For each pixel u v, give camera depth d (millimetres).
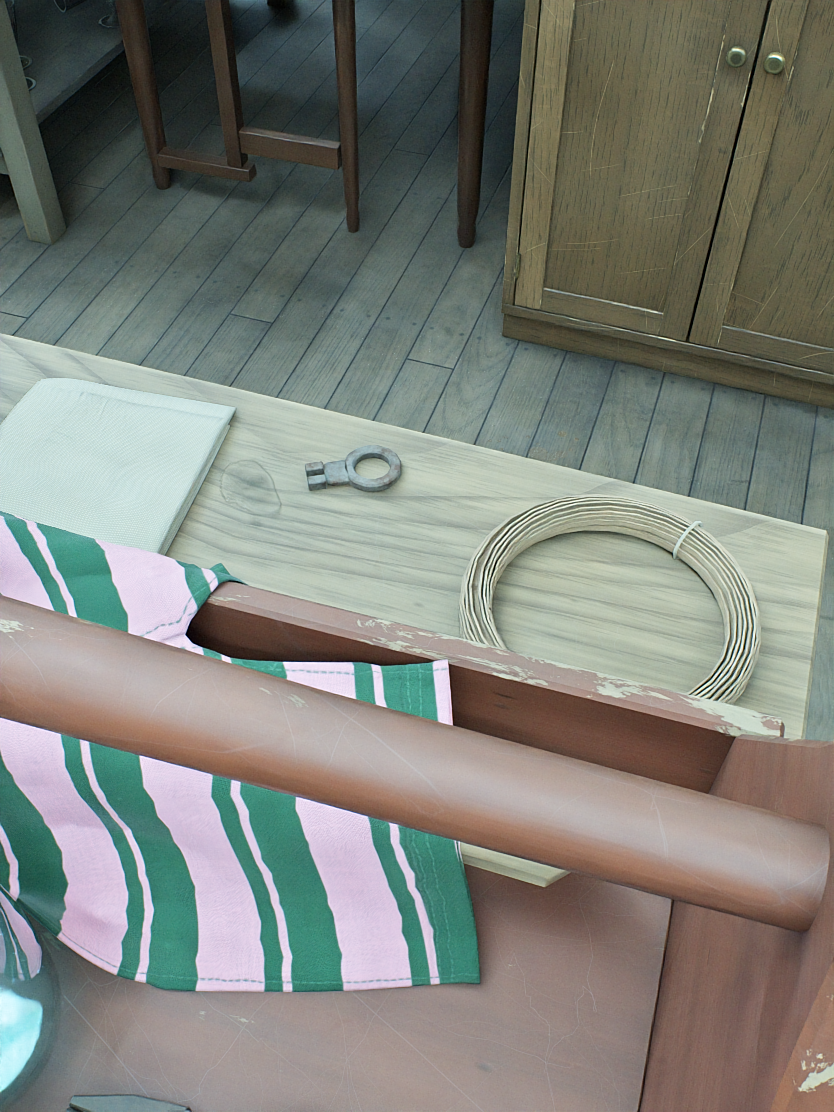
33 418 596
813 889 202
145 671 230
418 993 392
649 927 408
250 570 536
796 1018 199
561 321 1753
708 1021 284
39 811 411
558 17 1386
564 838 212
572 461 1649
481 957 401
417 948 392
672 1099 308
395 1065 376
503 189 2147
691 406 1730
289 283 1943
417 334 1848
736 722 364
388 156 2230
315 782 222
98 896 412
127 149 2254
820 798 223
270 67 2494
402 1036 382
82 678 230
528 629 512
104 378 630
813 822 214
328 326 1862
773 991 222
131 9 1859
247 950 398
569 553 543
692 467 1641
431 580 532
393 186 2154
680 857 207
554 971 397
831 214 1465
